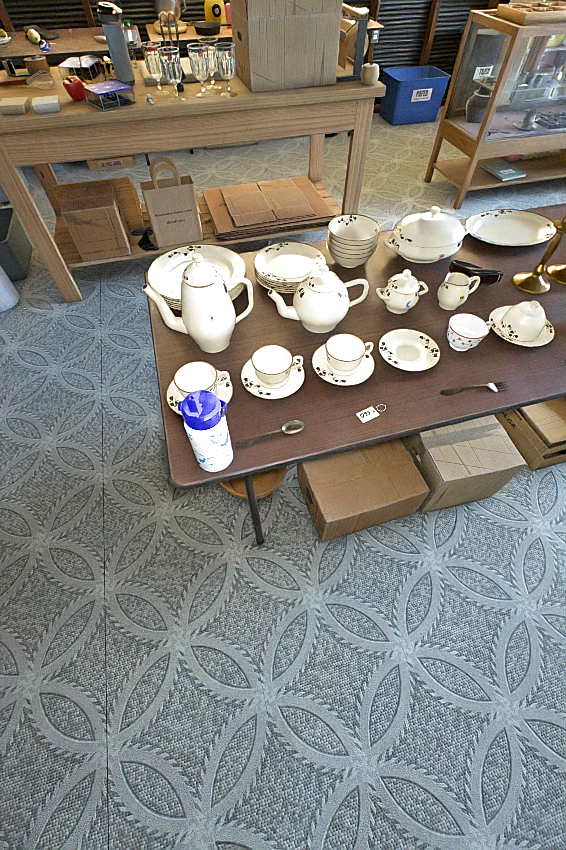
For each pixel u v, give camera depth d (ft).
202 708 3.739
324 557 4.574
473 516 4.870
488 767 3.493
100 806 3.343
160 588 4.372
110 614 4.217
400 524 4.809
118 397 5.983
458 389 2.871
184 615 4.212
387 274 3.728
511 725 3.667
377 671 3.916
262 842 3.219
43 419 5.738
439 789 3.408
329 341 2.893
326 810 3.330
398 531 4.757
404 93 11.909
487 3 12.028
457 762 3.513
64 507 4.935
